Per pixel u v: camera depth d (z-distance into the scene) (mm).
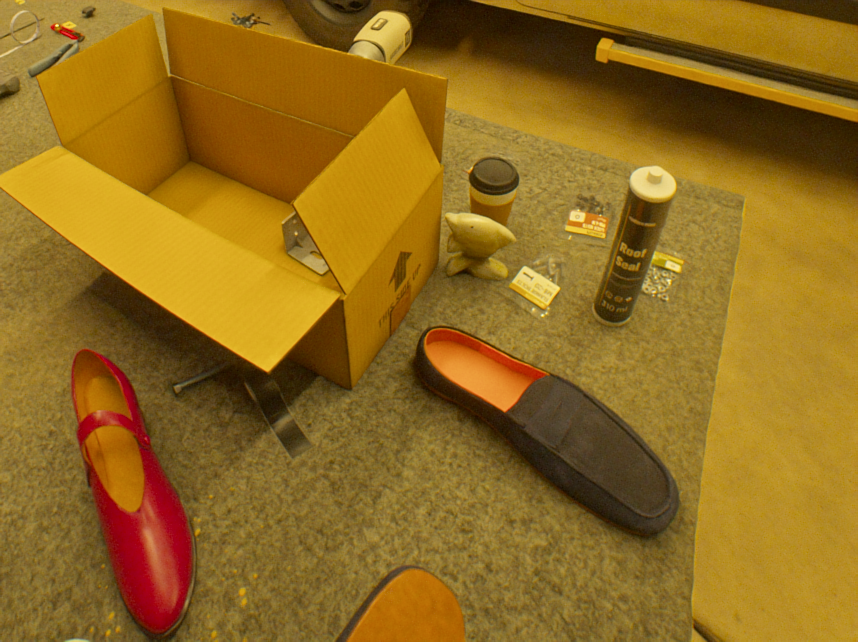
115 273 533
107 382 532
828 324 1231
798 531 898
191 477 495
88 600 399
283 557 423
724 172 1808
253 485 486
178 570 398
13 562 424
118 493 462
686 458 453
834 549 872
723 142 1948
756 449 1018
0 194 924
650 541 402
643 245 544
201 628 380
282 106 789
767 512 926
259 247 792
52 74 741
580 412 473
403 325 658
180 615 382
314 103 755
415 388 576
